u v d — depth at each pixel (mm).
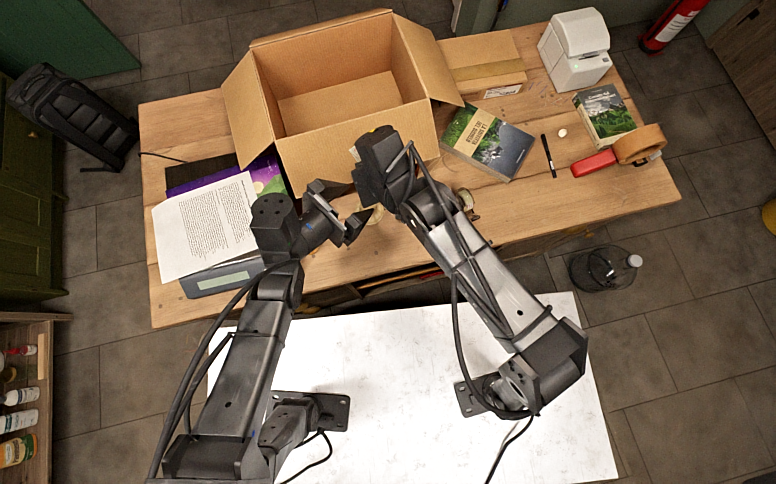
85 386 1558
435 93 772
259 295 453
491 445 700
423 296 1664
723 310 1643
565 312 771
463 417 714
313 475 686
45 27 1679
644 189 894
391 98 965
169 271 767
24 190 1569
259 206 451
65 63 1879
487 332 760
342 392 728
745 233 1746
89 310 1649
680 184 1819
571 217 874
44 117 1437
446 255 377
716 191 1808
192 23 2115
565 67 909
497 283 363
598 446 699
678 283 1678
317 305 1411
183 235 788
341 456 695
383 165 417
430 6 2147
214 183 823
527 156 920
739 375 1565
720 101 1957
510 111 958
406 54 797
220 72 2017
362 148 423
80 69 1935
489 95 954
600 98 937
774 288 1671
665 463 1471
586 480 683
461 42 950
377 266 841
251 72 776
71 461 1478
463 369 340
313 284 829
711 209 1781
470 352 749
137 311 1647
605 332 1617
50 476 1371
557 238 1286
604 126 914
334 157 749
